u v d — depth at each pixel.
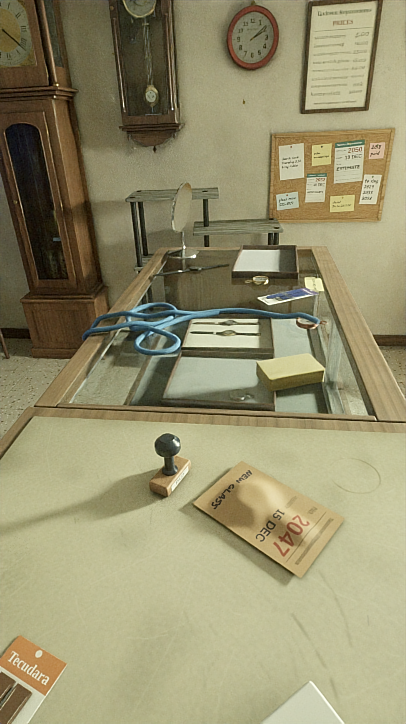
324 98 2.150
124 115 2.178
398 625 0.378
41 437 0.631
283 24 2.031
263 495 0.498
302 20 2.015
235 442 0.602
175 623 0.388
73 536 0.475
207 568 0.434
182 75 2.184
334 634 0.374
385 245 2.462
